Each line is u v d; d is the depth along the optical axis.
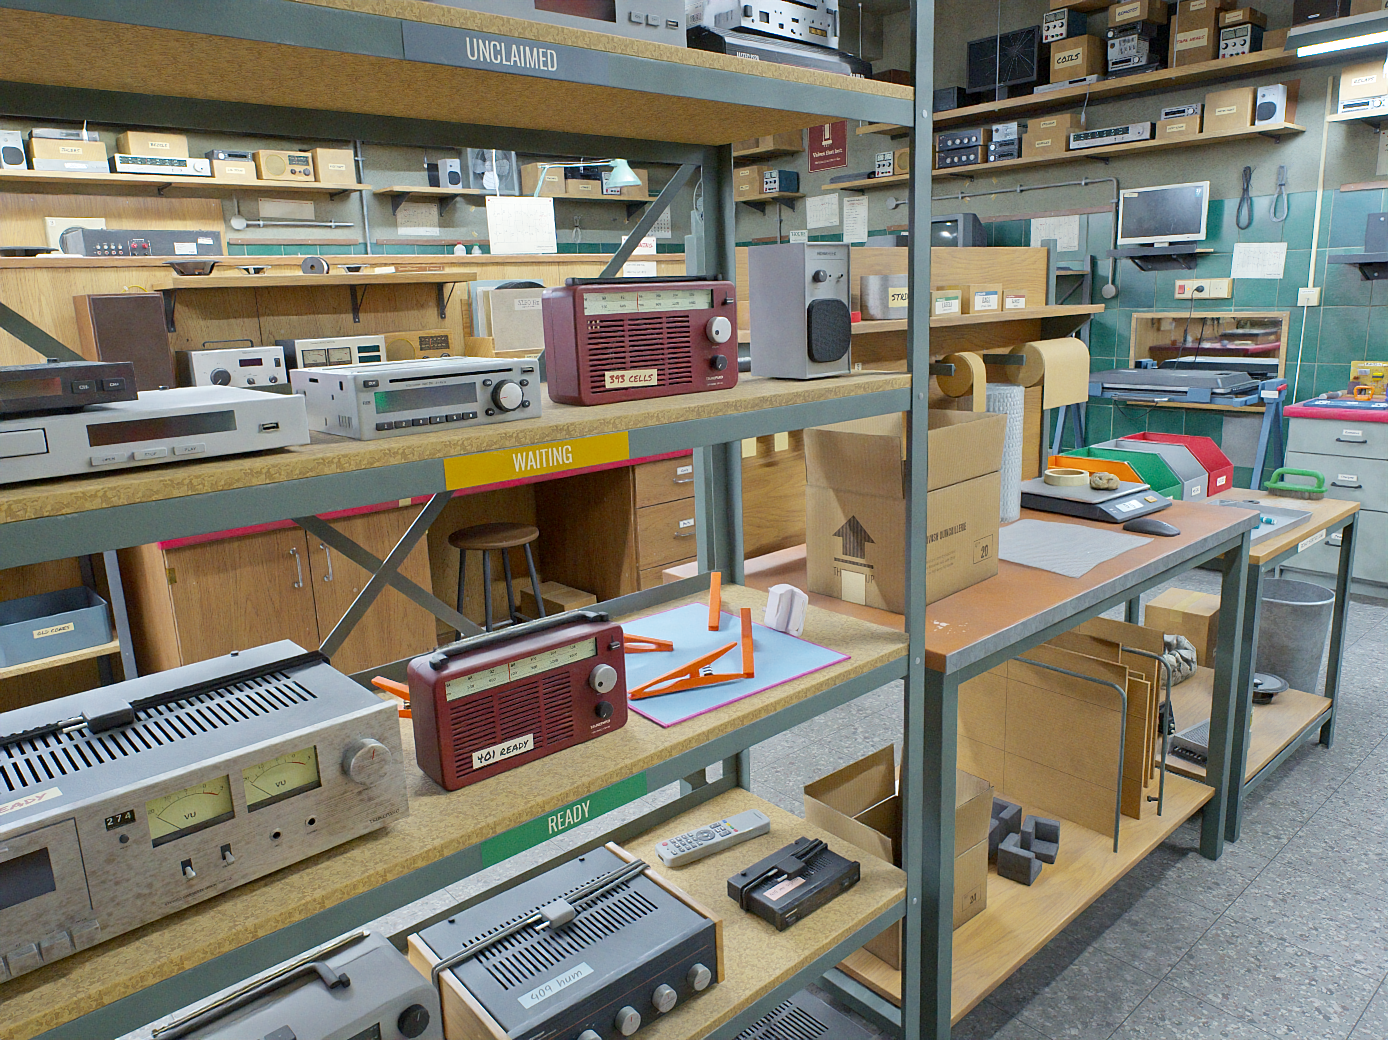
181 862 0.778
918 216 1.222
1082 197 5.435
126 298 2.731
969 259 2.199
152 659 2.827
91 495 0.669
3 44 0.793
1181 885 2.251
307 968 1.013
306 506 0.768
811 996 1.611
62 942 0.719
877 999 1.692
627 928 1.206
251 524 0.742
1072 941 2.075
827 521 1.654
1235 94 4.540
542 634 1.060
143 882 0.762
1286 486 2.795
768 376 1.264
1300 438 4.226
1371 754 2.820
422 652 2.994
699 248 1.658
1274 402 4.426
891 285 1.851
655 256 4.223
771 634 1.388
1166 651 2.974
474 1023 1.075
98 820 0.734
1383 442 3.999
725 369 1.156
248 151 5.278
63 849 0.719
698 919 1.218
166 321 3.013
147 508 0.693
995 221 5.845
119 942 0.769
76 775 0.776
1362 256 4.312
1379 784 2.656
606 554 3.660
